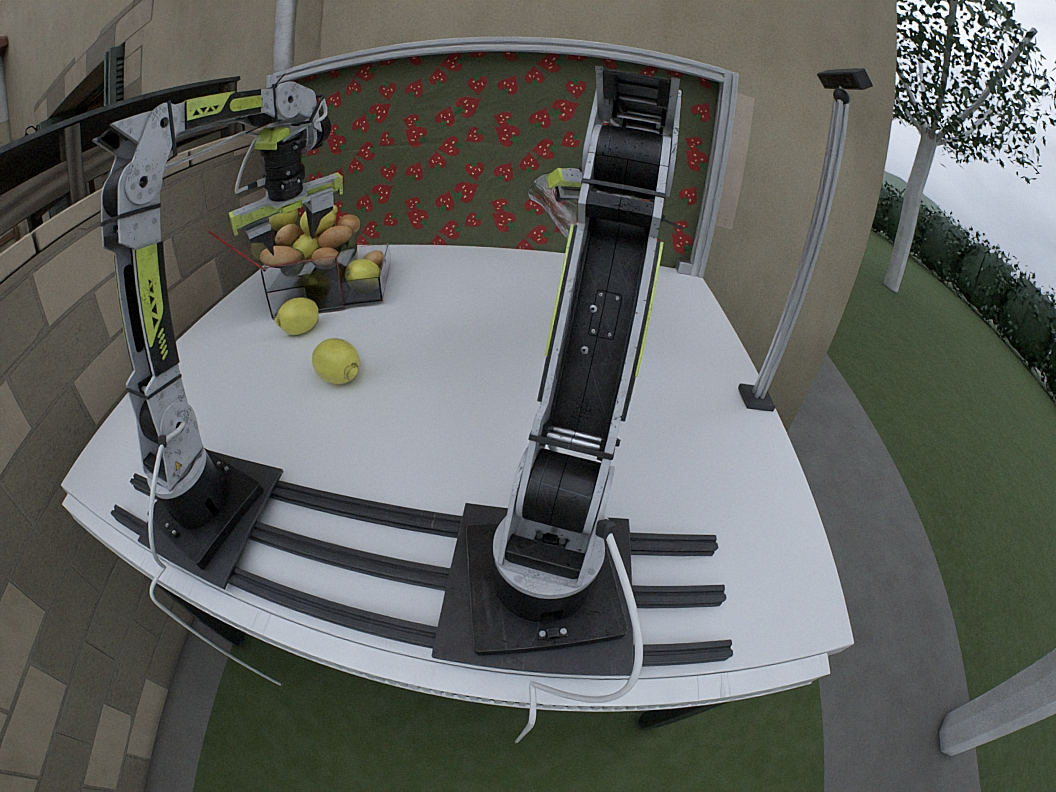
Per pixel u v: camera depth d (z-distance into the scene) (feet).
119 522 1.227
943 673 2.198
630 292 1.032
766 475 1.793
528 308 2.890
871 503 4.709
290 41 2.747
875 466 5.313
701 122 2.808
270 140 1.280
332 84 2.773
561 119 2.983
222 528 1.244
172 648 2.516
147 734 1.575
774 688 1.046
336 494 1.530
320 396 2.075
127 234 0.724
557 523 0.992
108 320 2.022
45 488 1.319
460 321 2.712
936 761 1.222
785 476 1.786
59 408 1.529
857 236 3.756
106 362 2.060
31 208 1.044
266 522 1.448
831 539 4.299
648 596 1.276
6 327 0.888
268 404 1.997
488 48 2.499
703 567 1.426
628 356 0.953
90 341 1.840
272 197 1.542
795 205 3.751
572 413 1.097
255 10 2.651
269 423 1.889
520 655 1.092
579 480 0.972
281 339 2.494
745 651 1.134
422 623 1.228
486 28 2.984
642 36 2.878
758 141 3.388
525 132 3.090
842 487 4.995
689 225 3.453
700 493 1.712
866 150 3.012
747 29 2.532
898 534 4.190
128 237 0.732
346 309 2.811
